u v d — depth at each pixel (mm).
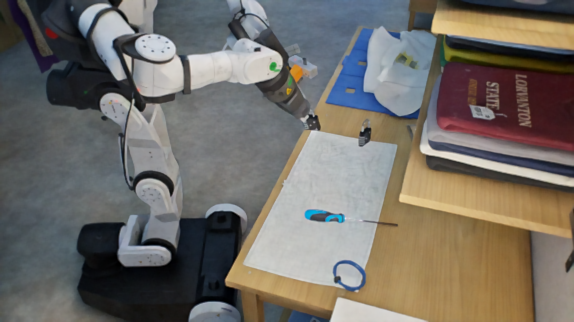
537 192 906
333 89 1939
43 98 3336
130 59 995
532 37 659
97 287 1942
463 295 1205
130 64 1005
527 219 854
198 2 4604
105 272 1973
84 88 1446
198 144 2926
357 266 1274
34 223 2443
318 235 1358
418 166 966
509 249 1315
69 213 2495
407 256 1300
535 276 1236
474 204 883
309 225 1386
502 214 864
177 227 1862
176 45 3927
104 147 2912
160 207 1725
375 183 1520
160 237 1897
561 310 1001
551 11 693
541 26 664
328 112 1824
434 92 1007
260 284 1236
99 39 1008
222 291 1871
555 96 948
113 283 1956
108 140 2965
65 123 3106
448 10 708
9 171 2752
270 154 2847
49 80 1461
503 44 1140
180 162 2799
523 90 960
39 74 3588
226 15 4369
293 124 3075
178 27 4186
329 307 1183
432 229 1373
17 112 3208
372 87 1911
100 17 1025
